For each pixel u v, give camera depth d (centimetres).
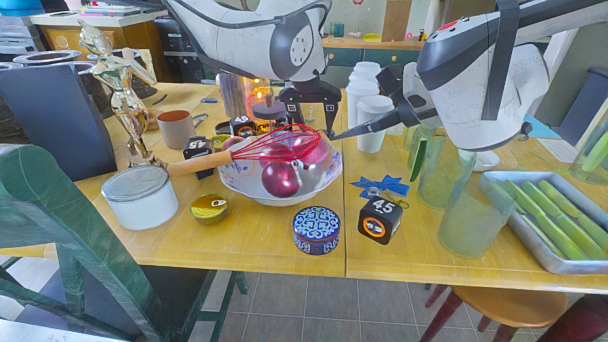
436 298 109.1
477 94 33.7
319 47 50.0
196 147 60.0
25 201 25.3
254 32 38.9
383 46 181.0
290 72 42.5
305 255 44.5
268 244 46.1
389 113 51.7
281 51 39.1
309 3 43.3
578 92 228.6
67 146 55.0
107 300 68.7
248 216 51.5
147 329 51.4
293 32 39.2
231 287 102.2
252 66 41.8
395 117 51.3
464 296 71.8
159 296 69.8
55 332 37.5
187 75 213.7
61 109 51.7
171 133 67.2
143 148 57.7
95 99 82.5
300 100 61.3
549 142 77.6
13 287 40.3
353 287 123.3
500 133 35.8
